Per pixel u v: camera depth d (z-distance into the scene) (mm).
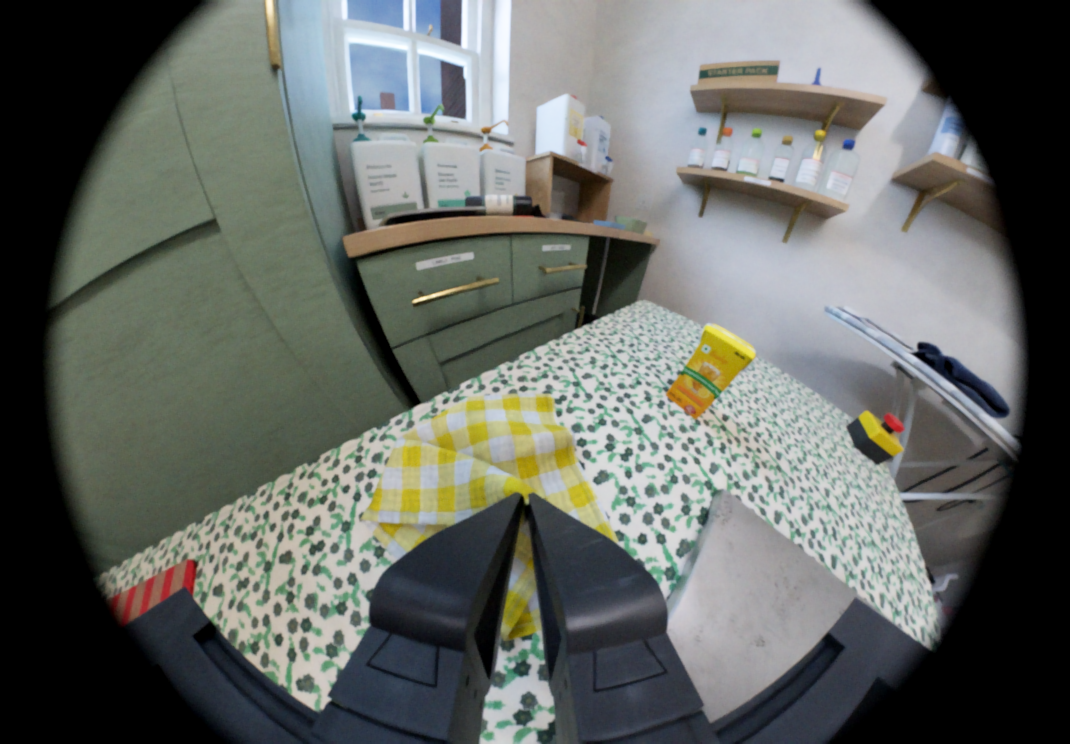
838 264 255
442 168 393
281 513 79
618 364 269
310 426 184
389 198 357
